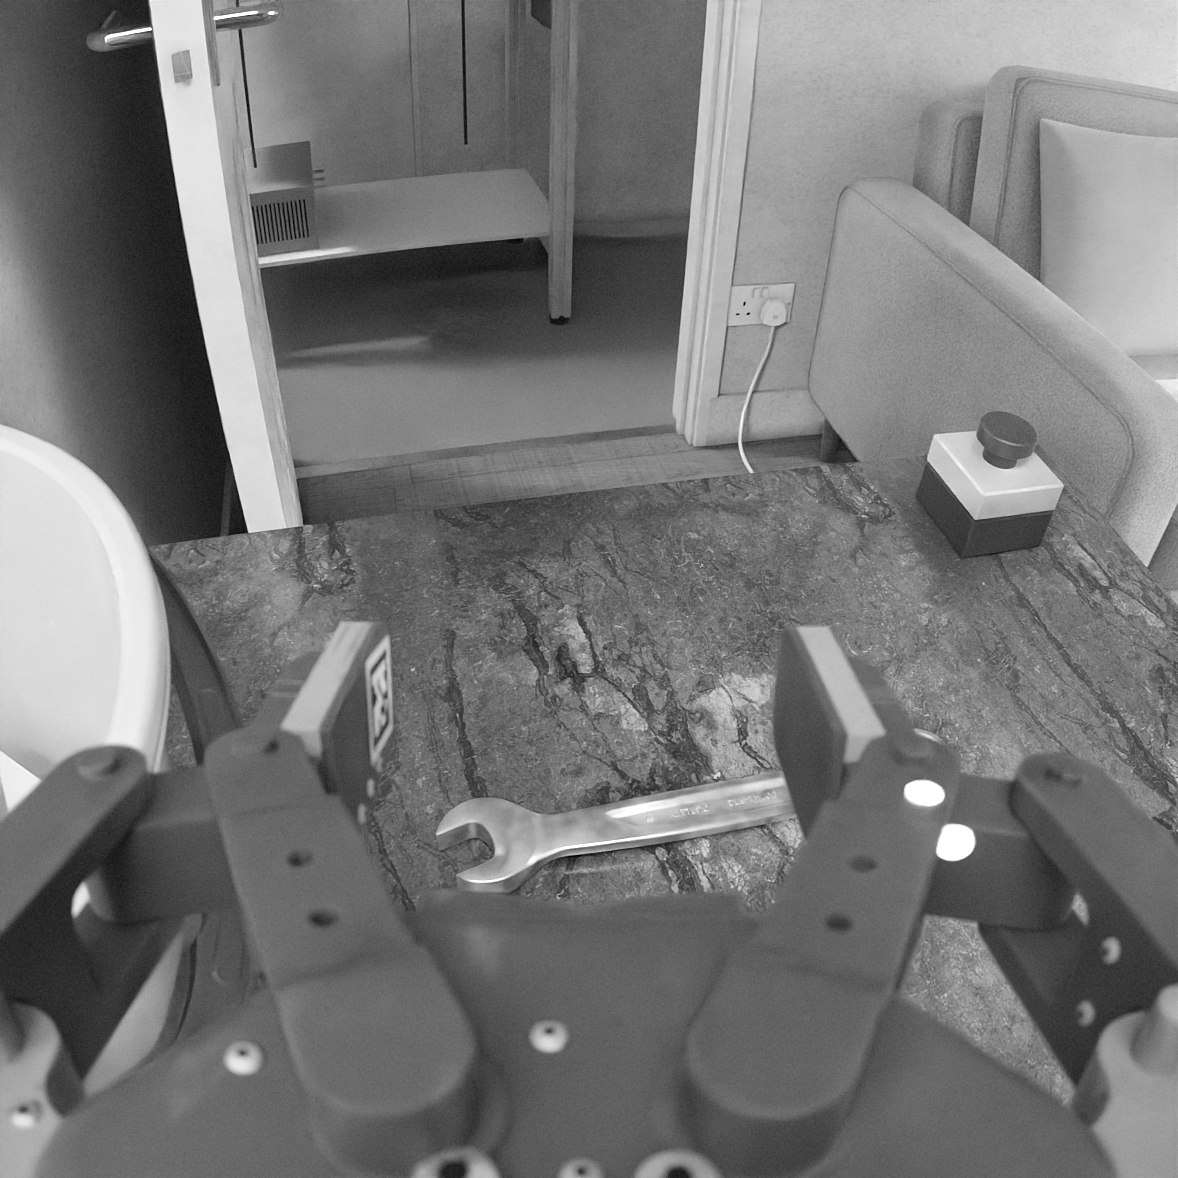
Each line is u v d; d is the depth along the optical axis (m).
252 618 0.549
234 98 1.239
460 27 2.414
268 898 0.078
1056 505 0.659
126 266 1.069
